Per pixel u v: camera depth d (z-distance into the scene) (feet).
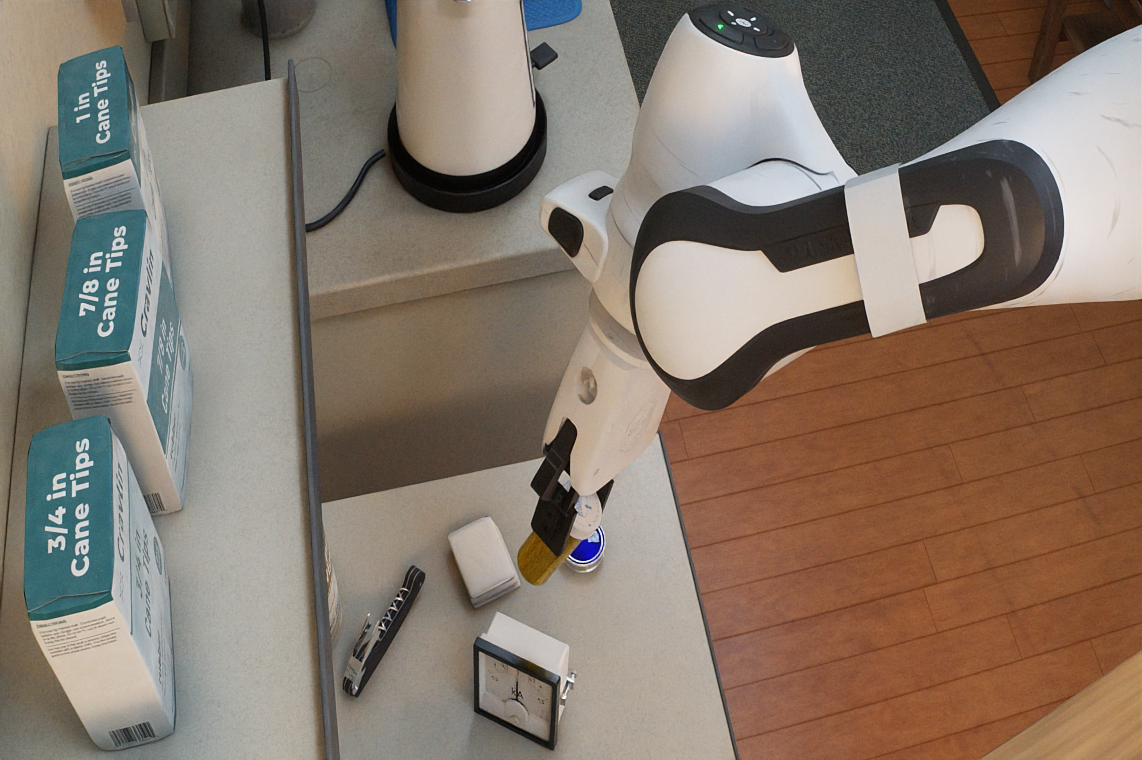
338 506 3.887
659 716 3.518
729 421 7.479
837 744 6.376
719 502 7.173
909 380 7.650
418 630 3.660
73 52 3.072
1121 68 1.770
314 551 2.122
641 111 2.514
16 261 2.438
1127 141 1.738
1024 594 6.840
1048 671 6.582
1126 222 1.761
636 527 3.854
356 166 4.312
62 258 2.541
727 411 7.518
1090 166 1.767
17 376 2.368
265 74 4.301
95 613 1.708
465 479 3.945
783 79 2.344
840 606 6.811
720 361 2.136
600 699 3.546
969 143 1.859
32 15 2.714
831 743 6.379
